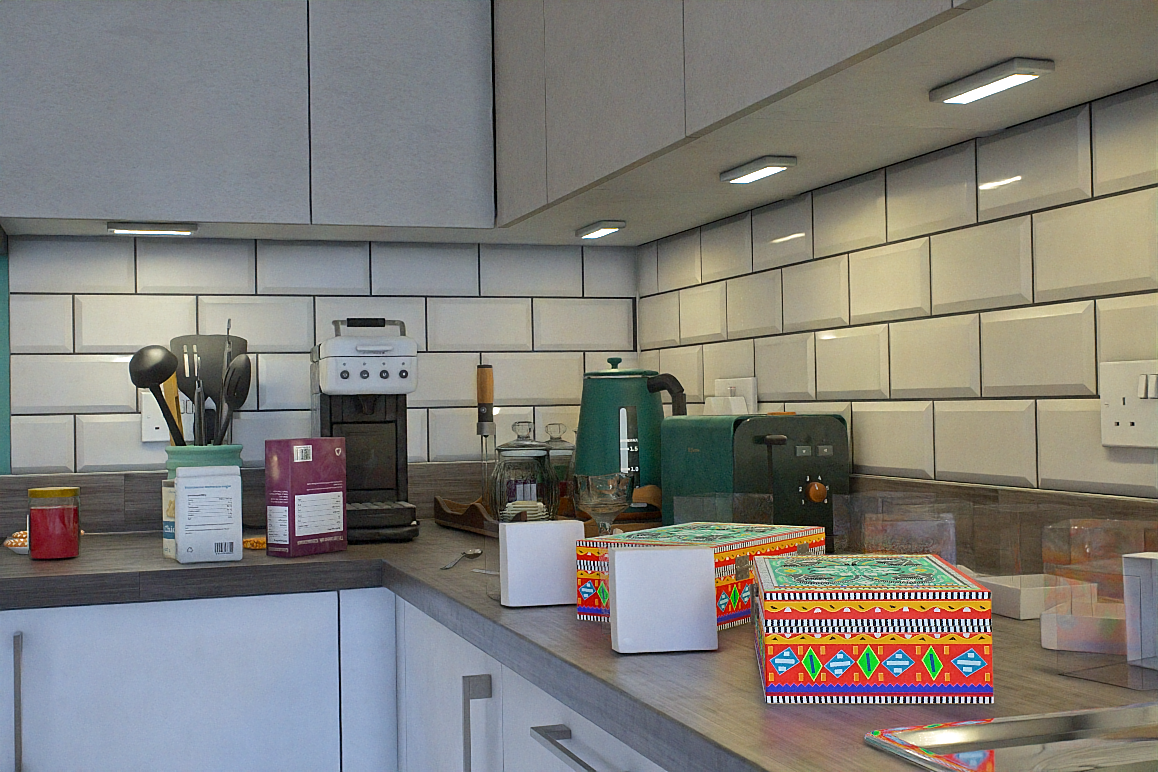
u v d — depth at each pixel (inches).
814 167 71.53
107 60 80.51
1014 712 36.17
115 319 94.66
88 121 80.12
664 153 62.30
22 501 92.22
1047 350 59.71
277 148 83.44
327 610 75.54
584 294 105.42
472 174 87.16
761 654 40.34
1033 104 57.01
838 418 74.63
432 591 63.44
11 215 78.73
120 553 80.82
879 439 72.96
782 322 83.91
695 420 76.91
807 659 37.61
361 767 75.94
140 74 81.07
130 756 72.22
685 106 58.68
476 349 102.67
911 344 69.91
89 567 73.80
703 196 80.96
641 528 82.05
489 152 87.54
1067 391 58.70
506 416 103.11
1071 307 58.36
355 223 84.81
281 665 74.71
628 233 98.00
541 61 78.06
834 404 77.81
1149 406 53.35
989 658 37.17
